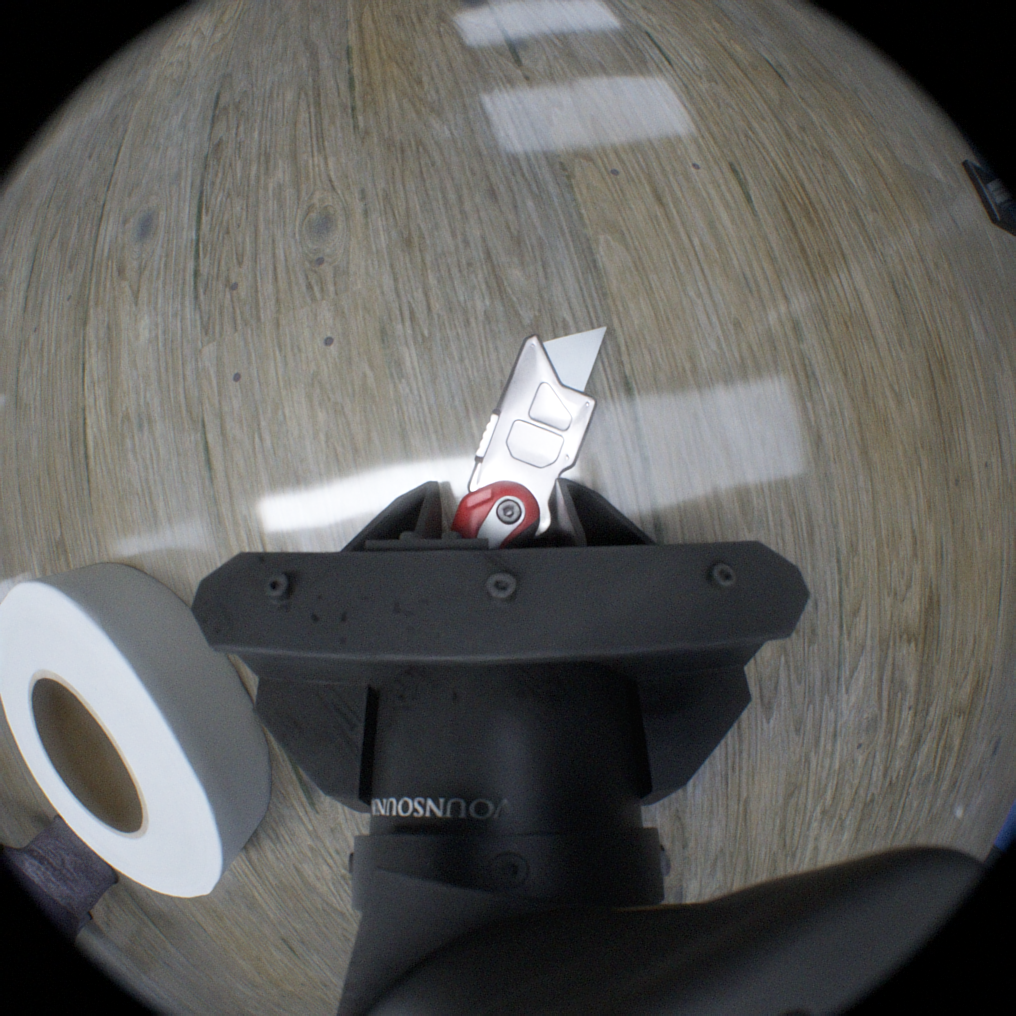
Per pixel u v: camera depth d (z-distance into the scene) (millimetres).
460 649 70
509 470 150
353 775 84
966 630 166
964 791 176
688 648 70
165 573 168
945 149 139
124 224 155
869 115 142
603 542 142
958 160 139
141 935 196
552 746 75
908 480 161
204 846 121
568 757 74
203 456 164
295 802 175
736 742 170
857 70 137
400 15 144
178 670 137
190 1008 213
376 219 156
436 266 158
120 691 116
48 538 168
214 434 163
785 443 161
